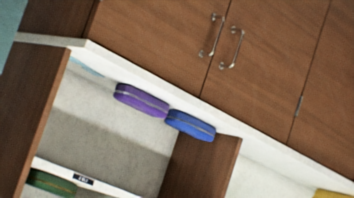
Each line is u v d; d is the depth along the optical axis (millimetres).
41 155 2239
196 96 2207
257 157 2733
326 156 2645
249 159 2836
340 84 2650
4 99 2052
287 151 2486
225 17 2250
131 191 2480
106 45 1976
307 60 2518
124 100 2178
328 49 2584
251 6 2314
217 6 2221
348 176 2743
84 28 1951
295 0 2444
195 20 2171
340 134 2683
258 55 2360
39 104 1961
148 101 2212
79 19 1970
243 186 2831
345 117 2691
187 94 2167
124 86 2178
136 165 2481
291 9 2437
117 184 2438
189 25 2158
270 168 2892
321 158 2627
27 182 2063
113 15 1980
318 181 2823
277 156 2573
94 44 1938
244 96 2339
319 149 2614
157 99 2233
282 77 2445
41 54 2018
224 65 2247
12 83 2053
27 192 2222
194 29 2172
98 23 1952
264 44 2372
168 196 2529
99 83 2318
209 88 2237
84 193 2272
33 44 2050
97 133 2364
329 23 2572
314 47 2534
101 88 2354
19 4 1893
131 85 2184
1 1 1876
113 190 2126
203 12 2187
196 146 2523
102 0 1947
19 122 1987
